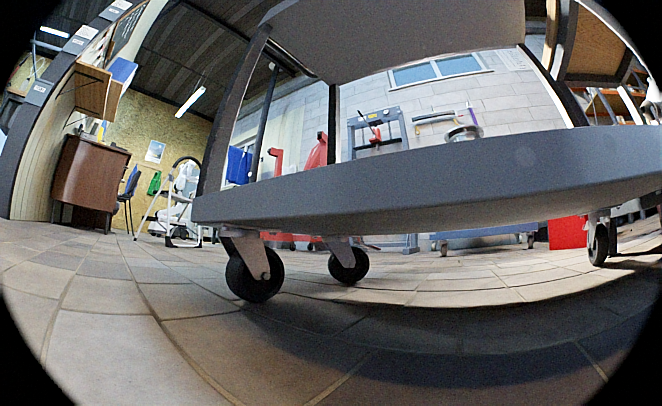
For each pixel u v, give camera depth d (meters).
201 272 0.466
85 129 1.092
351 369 0.113
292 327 0.199
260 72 3.677
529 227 0.786
